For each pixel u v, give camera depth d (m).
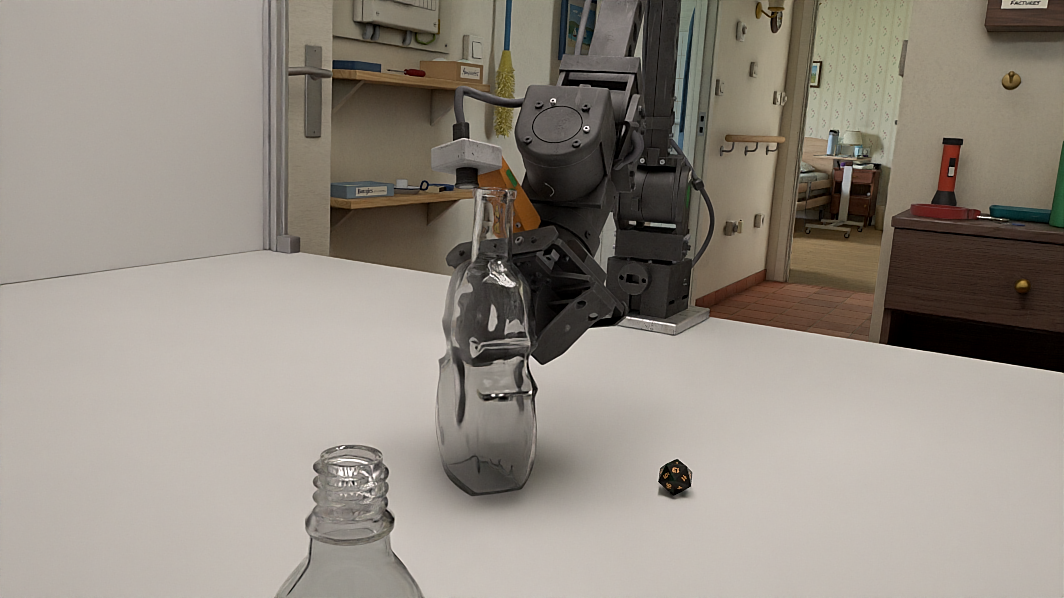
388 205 2.182
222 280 1.270
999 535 0.587
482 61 2.661
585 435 0.729
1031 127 1.908
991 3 1.815
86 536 0.517
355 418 0.738
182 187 1.388
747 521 0.586
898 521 0.600
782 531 0.575
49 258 1.214
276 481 0.607
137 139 1.307
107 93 1.254
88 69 1.225
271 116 1.499
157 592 0.463
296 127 1.813
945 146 1.917
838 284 5.996
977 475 0.691
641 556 0.531
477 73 2.437
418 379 0.855
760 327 1.166
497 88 2.743
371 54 2.261
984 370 1.011
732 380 0.913
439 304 1.194
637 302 1.140
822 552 0.549
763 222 5.642
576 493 0.615
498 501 0.595
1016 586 0.520
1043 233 1.648
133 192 1.313
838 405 0.849
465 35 2.591
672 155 1.105
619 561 0.523
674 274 1.124
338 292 1.234
